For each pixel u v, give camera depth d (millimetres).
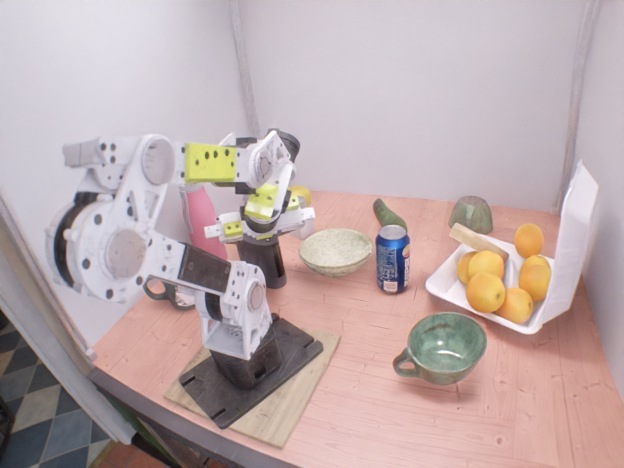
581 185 430
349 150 1003
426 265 731
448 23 714
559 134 731
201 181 358
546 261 577
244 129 1044
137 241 273
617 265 449
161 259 314
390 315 623
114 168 313
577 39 604
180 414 483
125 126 655
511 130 786
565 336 497
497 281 508
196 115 849
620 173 458
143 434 1046
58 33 472
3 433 1119
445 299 583
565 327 513
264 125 1068
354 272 744
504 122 785
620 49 471
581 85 633
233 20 896
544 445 355
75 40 502
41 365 1474
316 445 426
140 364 577
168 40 710
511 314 518
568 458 337
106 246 245
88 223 235
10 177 444
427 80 814
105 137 240
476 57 731
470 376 482
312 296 696
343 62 874
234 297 422
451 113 833
